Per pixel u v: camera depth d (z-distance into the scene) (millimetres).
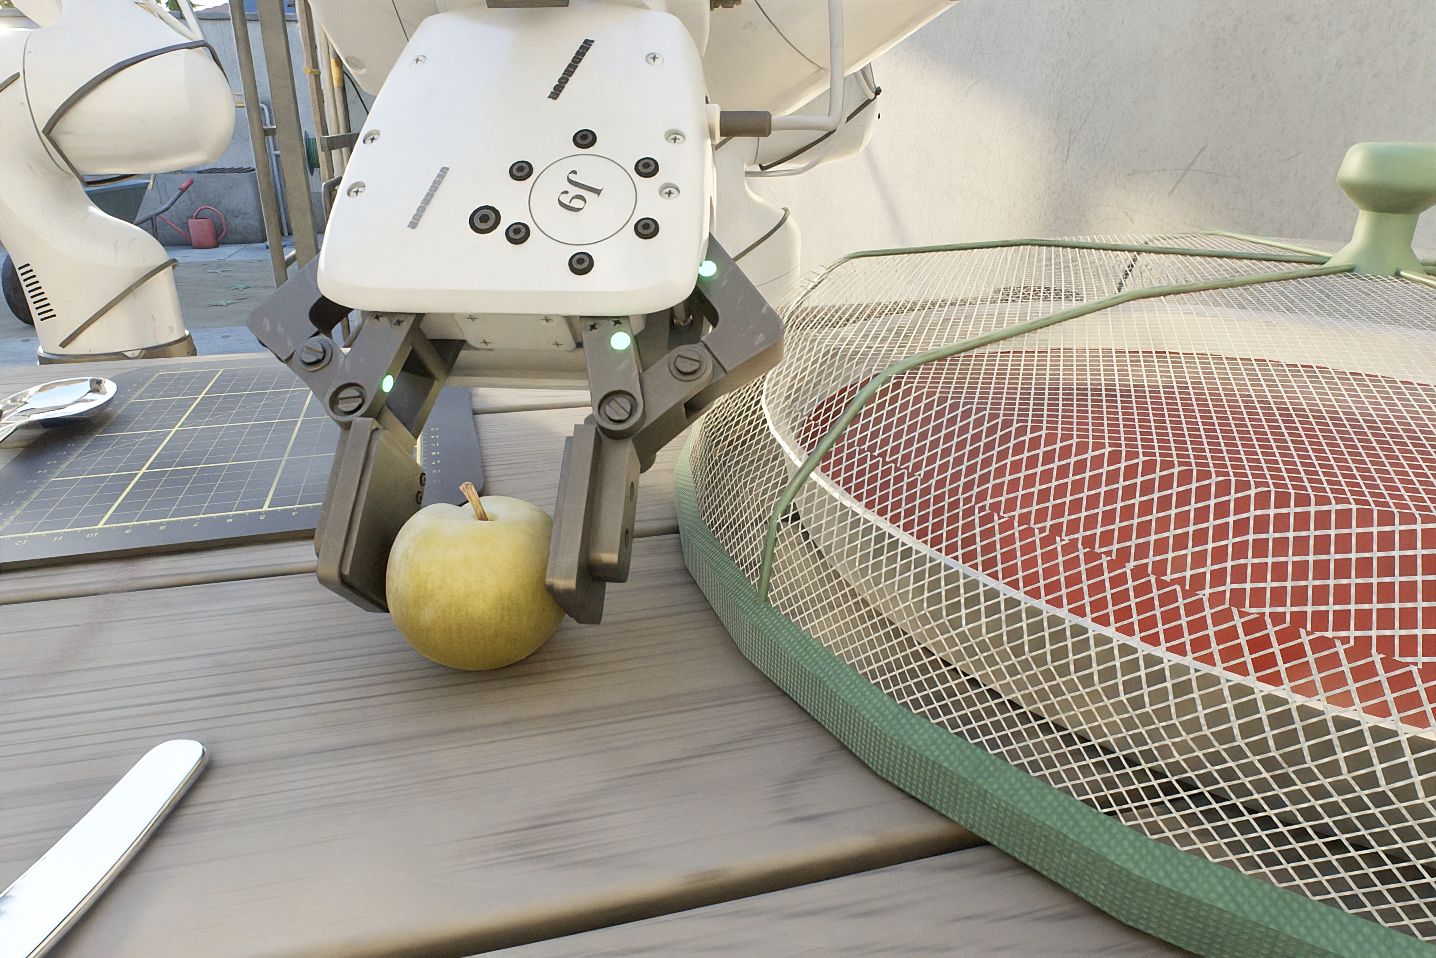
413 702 202
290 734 191
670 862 159
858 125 855
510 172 220
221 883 153
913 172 1172
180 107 666
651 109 228
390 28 281
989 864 160
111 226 710
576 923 152
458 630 192
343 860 158
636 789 177
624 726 195
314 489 309
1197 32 698
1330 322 445
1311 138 611
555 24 239
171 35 678
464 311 216
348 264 217
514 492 318
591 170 220
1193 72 706
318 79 2426
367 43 287
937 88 1092
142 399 405
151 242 732
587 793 175
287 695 203
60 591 248
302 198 1850
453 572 190
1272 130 641
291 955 140
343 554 193
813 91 370
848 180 1374
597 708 201
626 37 238
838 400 382
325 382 219
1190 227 726
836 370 391
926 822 169
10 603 245
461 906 149
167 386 425
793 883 163
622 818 169
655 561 268
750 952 142
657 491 320
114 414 384
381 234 219
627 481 204
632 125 226
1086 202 847
